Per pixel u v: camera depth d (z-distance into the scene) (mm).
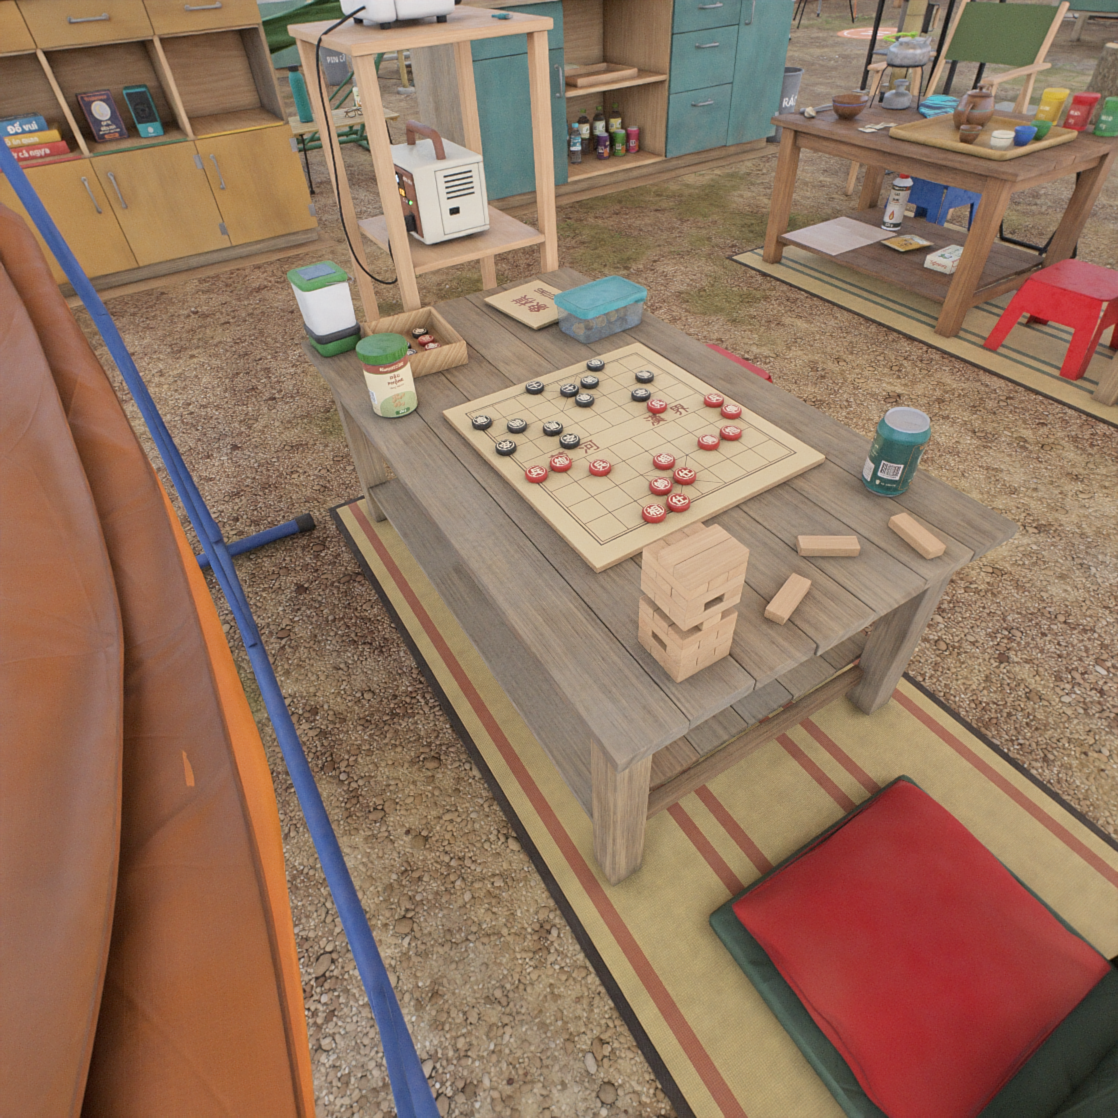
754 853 1109
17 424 988
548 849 1129
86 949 466
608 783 873
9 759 608
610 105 4015
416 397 1256
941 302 2299
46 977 461
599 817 980
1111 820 1127
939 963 882
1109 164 2221
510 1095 902
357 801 1212
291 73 3674
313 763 1271
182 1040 426
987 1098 833
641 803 933
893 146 2201
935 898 938
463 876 1109
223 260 3188
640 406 1208
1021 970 885
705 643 771
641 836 1011
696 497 1018
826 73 5765
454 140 3368
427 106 3478
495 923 1056
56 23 2434
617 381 1275
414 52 3366
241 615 1365
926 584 902
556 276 1681
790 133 2533
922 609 1082
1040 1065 870
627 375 1289
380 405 1222
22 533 837
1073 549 1581
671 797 1093
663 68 3552
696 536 720
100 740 630
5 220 1231
